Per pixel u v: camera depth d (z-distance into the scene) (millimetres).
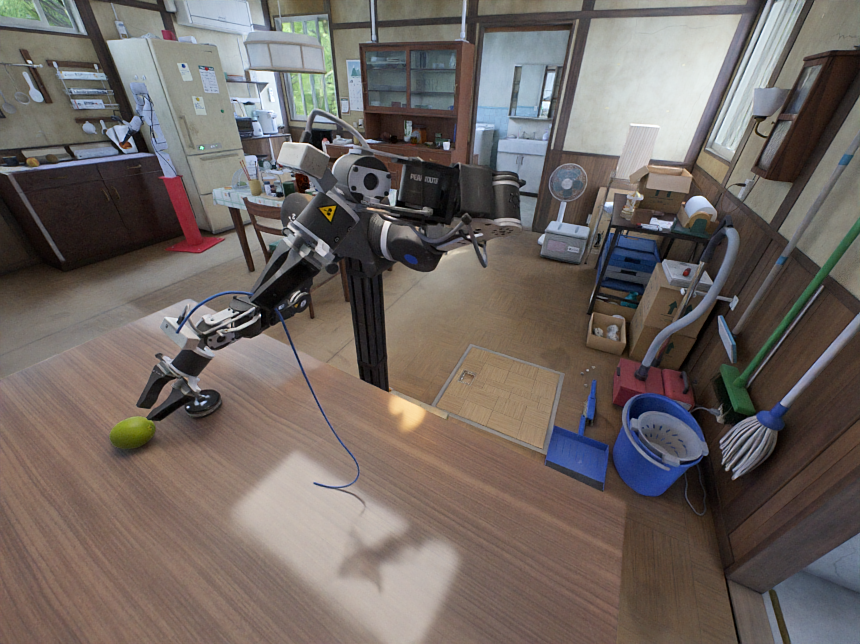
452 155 3761
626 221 2291
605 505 598
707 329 1924
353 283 805
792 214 1430
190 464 637
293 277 392
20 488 585
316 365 879
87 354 884
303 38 2080
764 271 1522
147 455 649
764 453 1131
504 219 476
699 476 1511
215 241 3606
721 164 2487
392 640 440
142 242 3426
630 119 3273
